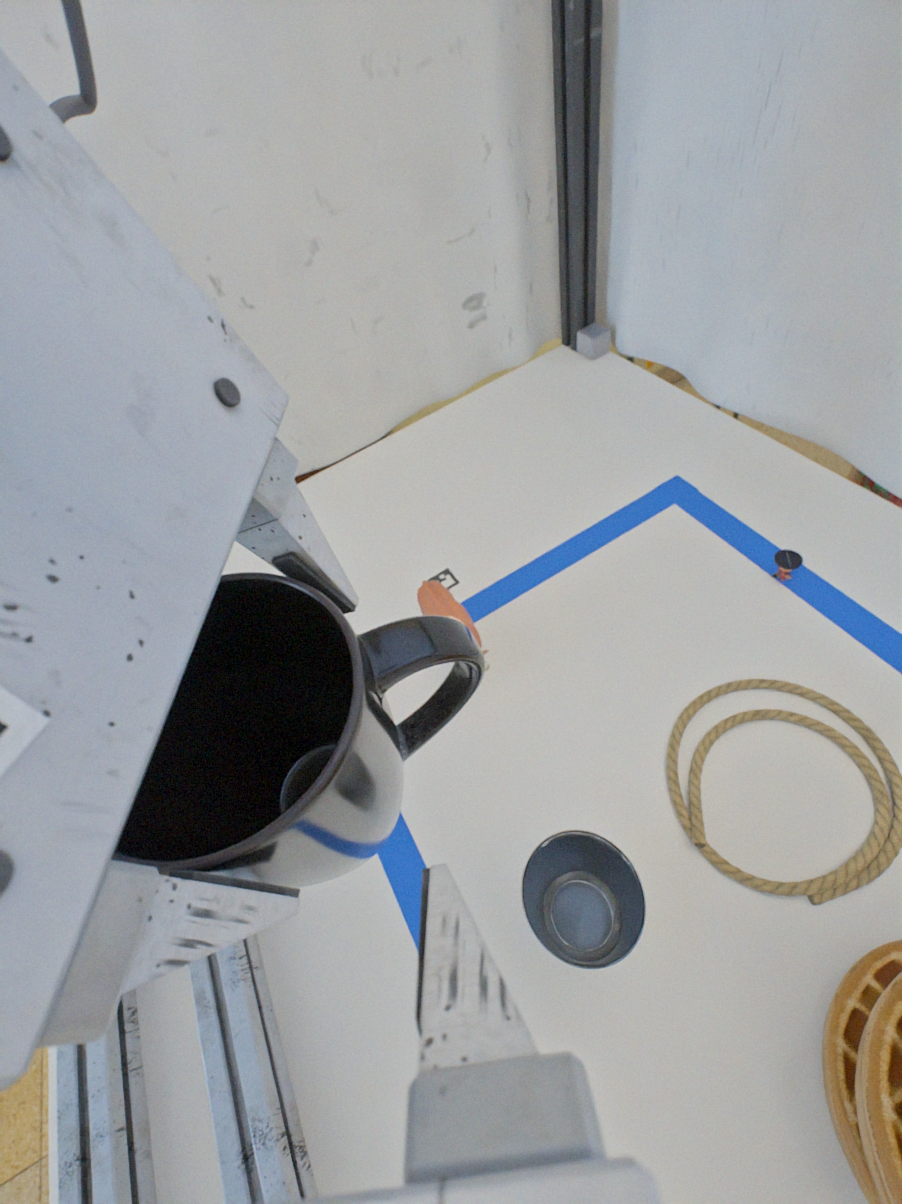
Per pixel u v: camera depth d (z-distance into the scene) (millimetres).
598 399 763
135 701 78
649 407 728
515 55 592
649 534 599
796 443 1613
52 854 65
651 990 366
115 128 479
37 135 83
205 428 102
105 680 75
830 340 544
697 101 538
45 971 62
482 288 755
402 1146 348
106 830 71
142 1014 427
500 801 463
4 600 66
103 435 82
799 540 551
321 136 557
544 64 611
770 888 376
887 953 324
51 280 80
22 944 60
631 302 748
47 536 72
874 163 434
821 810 406
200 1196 355
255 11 475
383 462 788
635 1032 355
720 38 493
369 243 648
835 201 469
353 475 785
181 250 561
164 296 100
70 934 65
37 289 78
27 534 70
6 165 77
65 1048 389
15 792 63
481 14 544
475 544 649
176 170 513
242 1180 326
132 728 77
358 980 408
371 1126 357
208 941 97
